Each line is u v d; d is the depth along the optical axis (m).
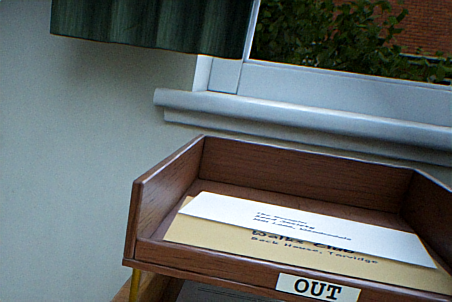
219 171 0.632
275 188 0.623
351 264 0.399
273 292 0.331
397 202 0.594
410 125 0.676
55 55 0.786
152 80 0.762
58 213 0.888
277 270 0.325
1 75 0.821
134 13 0.648
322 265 0.387
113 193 0.847
